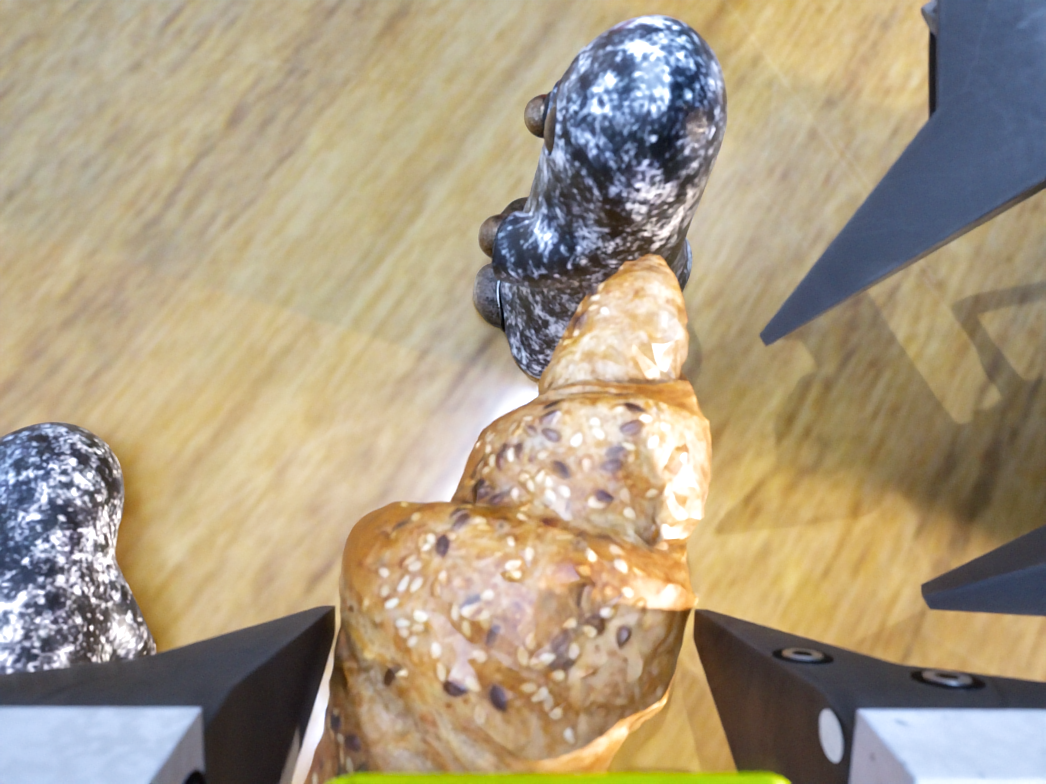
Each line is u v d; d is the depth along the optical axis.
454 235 0.254
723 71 0.278
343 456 0.234
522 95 0.269
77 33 0.264
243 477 0.230
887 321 0.257
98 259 0.244
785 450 0.243
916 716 0.076
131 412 0.233
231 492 0.229
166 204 0.250
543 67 0.273
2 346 0.235
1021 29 0.096
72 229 0.246
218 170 0.255
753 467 0.241
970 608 0.117
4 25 0.263
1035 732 0.074
